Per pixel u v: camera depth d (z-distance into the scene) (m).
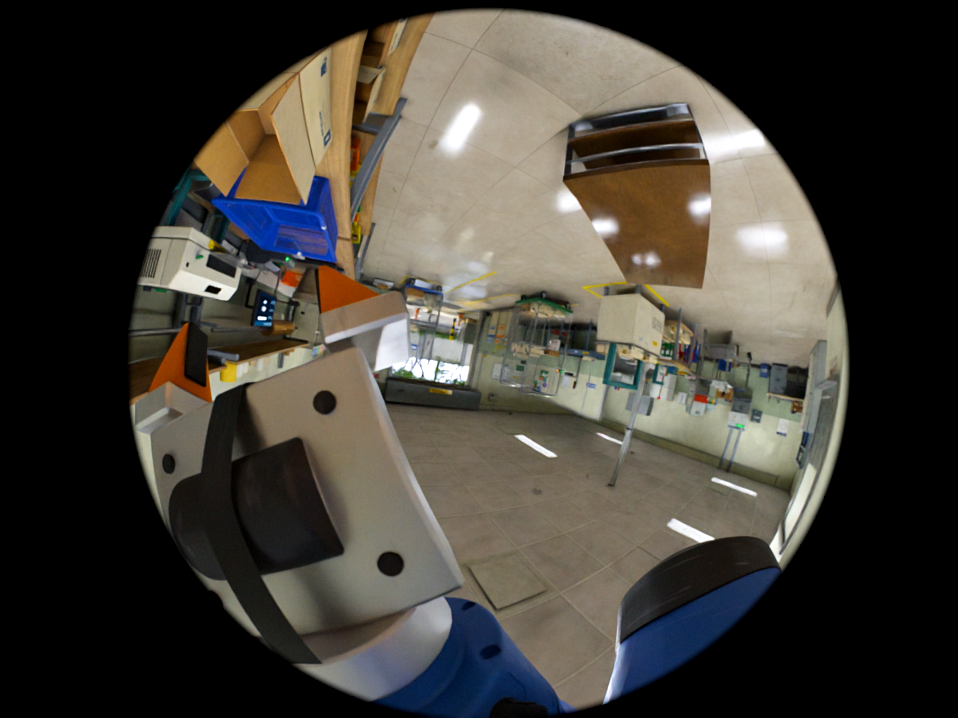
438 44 0.446
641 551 1.842
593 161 0.928
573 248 2.268
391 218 2.250
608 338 2.931
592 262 2.461
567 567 1.658
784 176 0.417
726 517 2.270
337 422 0.053
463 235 2.495
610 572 1.573
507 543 1.937
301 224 0.729
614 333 2.859
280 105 0.115
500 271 3.481
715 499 2.886
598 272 2.676
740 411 4.223
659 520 2.416
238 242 0.841
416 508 0.050
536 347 4.136
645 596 0.072
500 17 0.298
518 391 8.121
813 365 1.697
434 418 5.570
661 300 2.873
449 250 2.997
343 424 0.053
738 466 4.083
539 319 6.638
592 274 2.787
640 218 0.931
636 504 2.864
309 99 0.163
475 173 1.423
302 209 0.424
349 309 0.068
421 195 1.780
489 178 1.459
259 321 1.144
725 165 0.647
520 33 0.374
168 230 0.234
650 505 2.830
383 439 0.055
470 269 3.639
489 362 7.471
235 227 0.690
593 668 0.659
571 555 1.823
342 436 0.052
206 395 0.062
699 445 5.212
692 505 2.758
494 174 1.405
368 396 0.058
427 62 0.548
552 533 2.161
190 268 0.334
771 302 1.577
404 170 1.438
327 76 0.155
